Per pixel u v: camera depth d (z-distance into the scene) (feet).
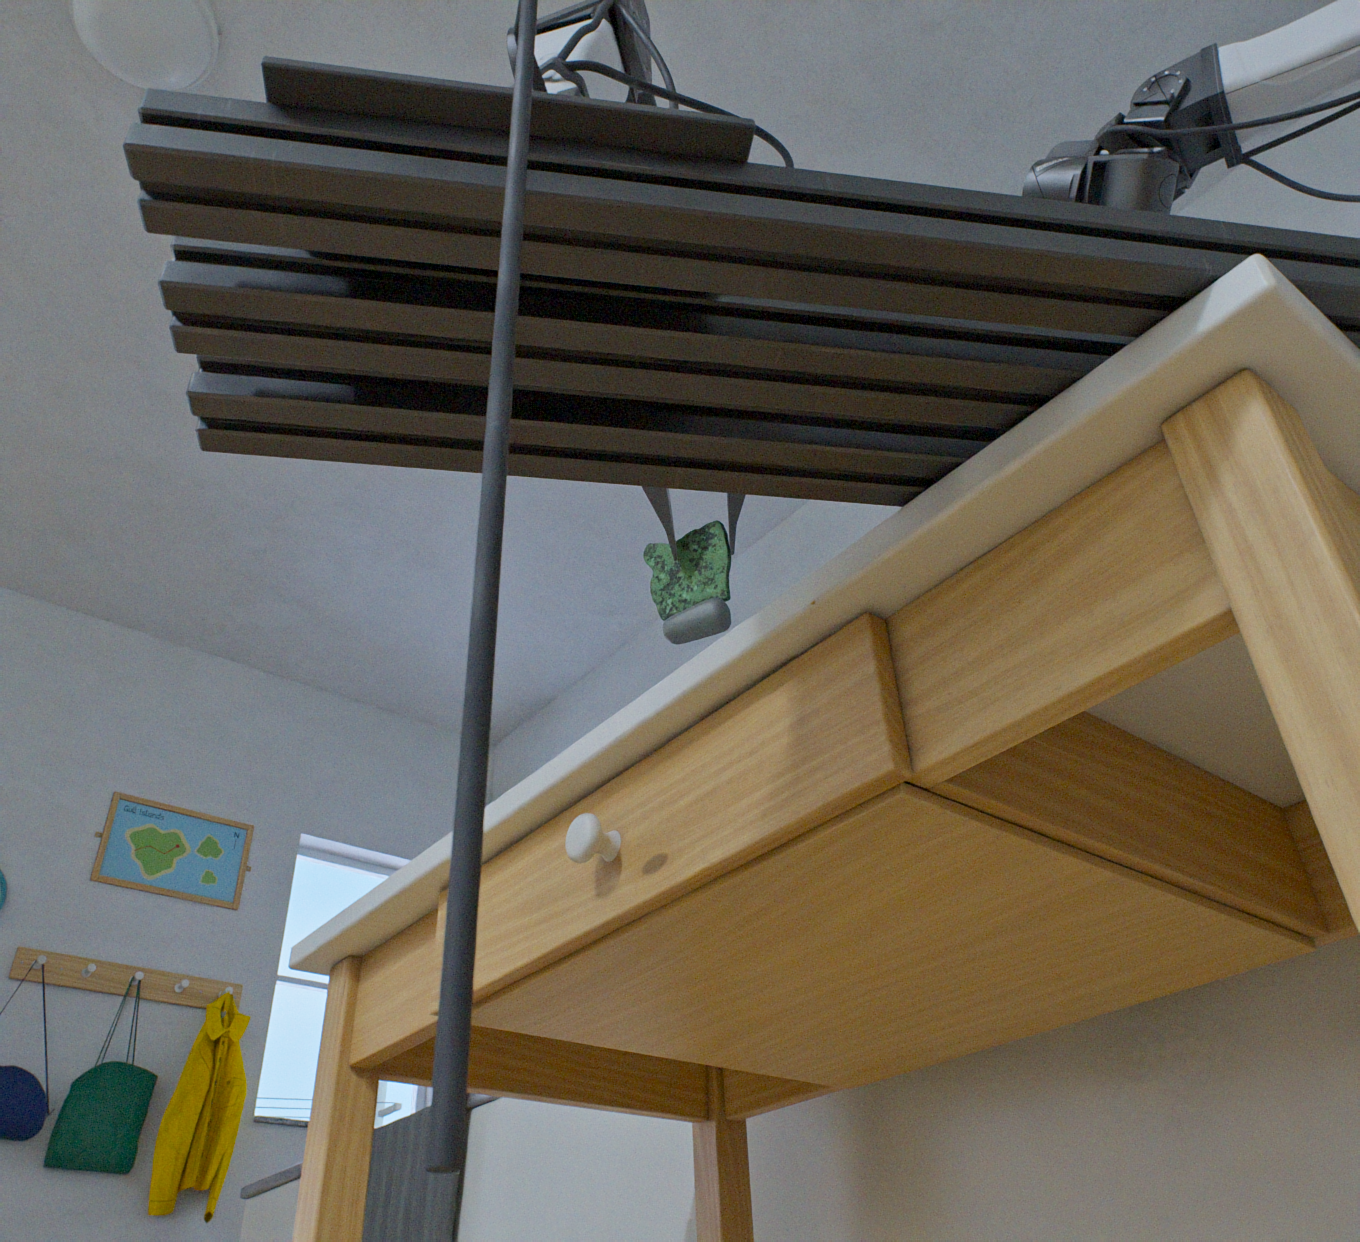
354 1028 3.371
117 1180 10.416
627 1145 4.903
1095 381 1.724
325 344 1.655
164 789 12.415
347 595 12.695
